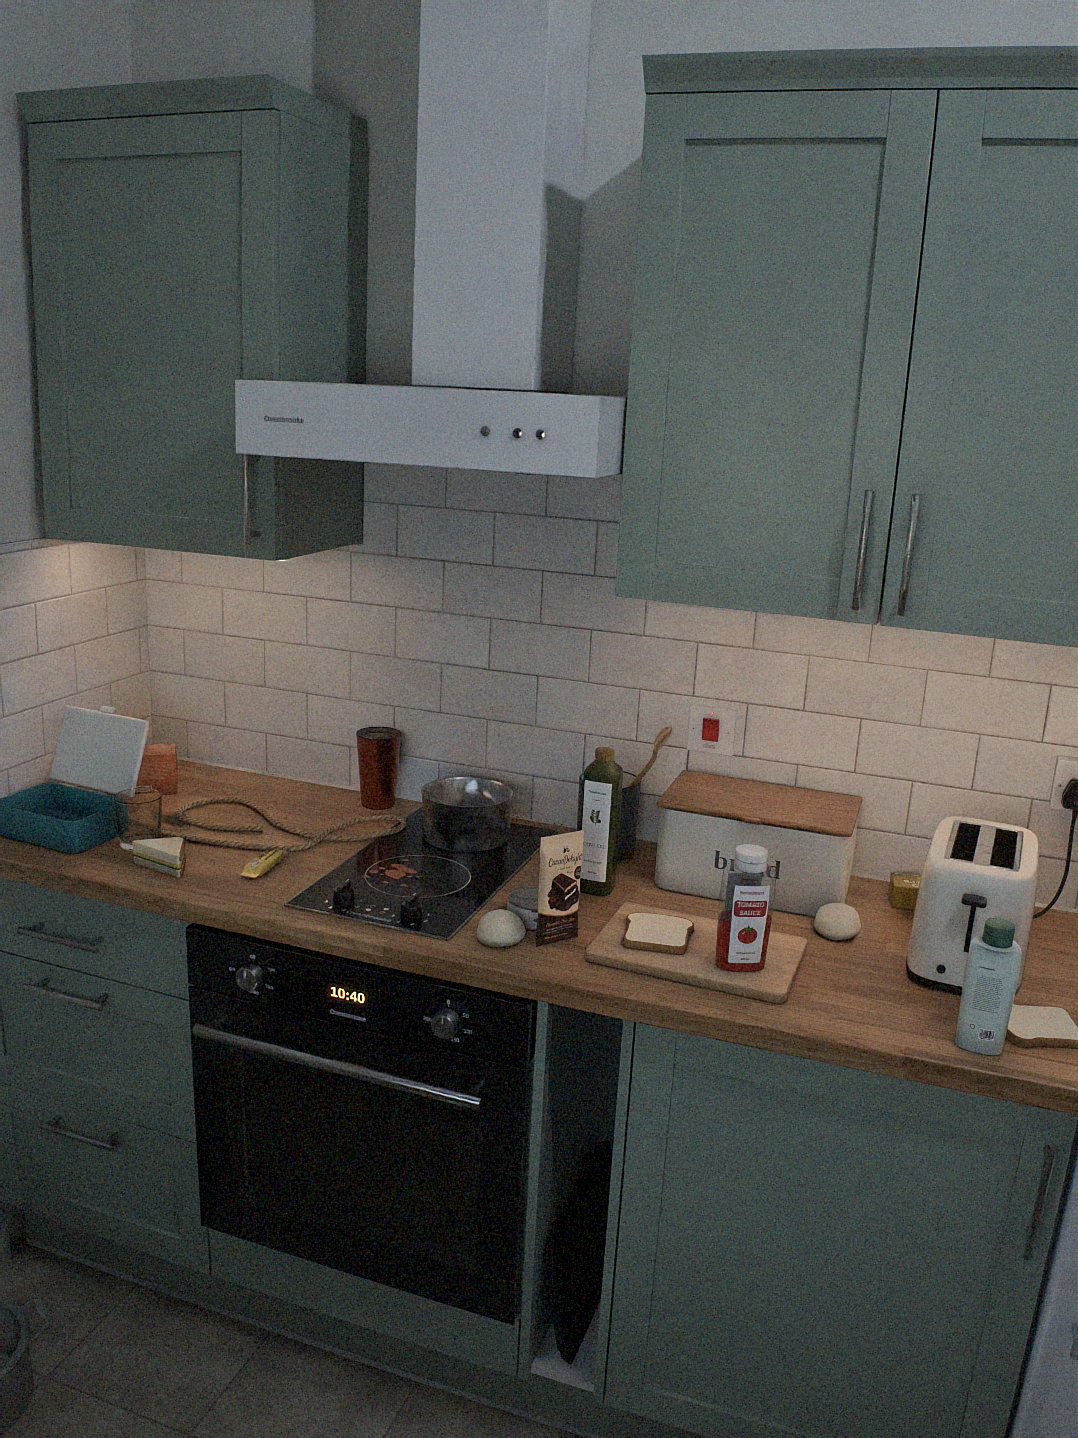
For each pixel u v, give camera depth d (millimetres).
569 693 2226
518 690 2260
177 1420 1973
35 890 2021
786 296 1638
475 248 1884
